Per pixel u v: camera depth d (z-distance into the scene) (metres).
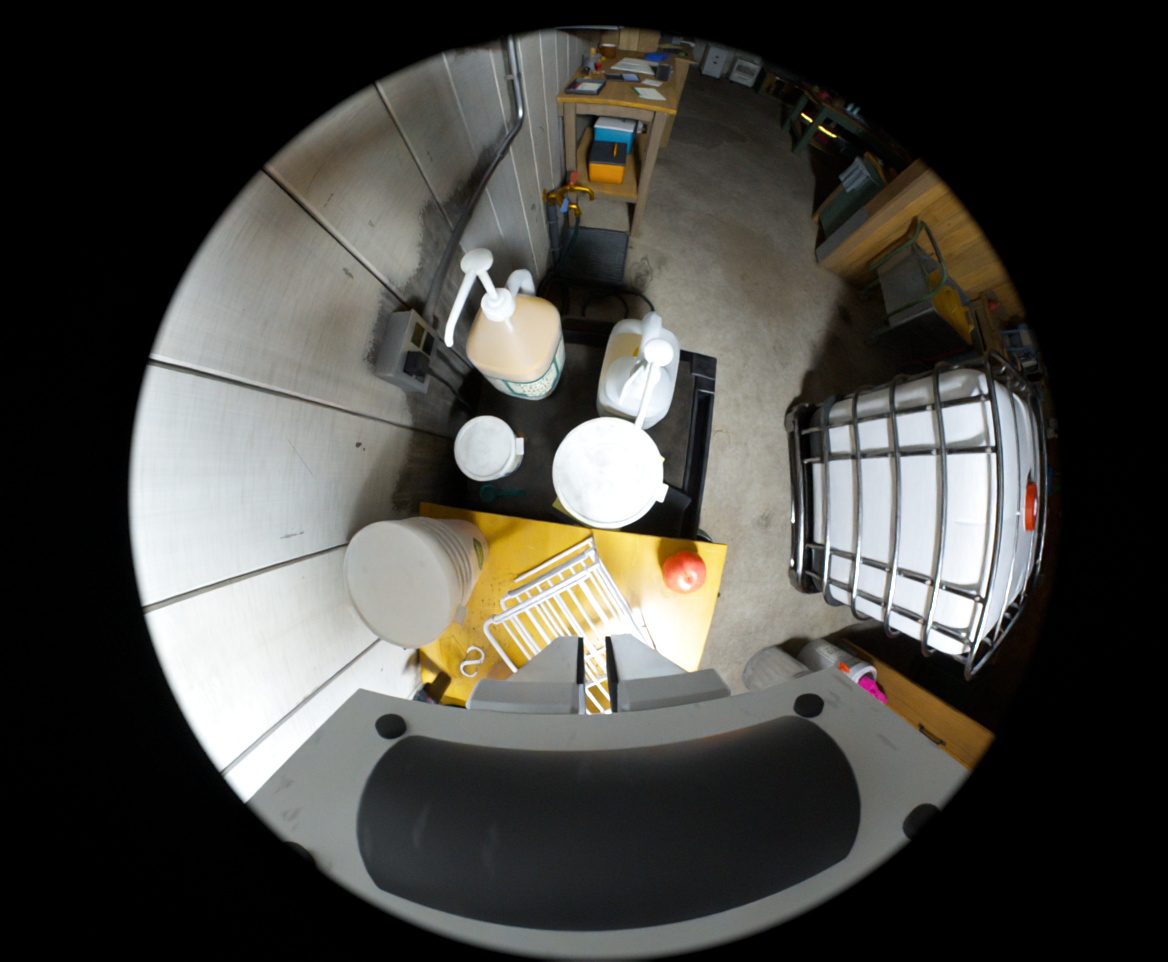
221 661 0.122
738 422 1.500
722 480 1.513
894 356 1.522
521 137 0.495
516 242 0.799
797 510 1.537
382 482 0.452
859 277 1.387
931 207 0.469
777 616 1.565
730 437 1.504
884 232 0.883
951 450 0.542
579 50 0.376
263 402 0.189
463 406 0.751
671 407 0.689
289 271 0.161
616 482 0.542
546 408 0.679
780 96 1.201
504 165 0.502
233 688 0.126
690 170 1.404
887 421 0.827
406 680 0.541
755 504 1.526
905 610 0.738
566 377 0.677
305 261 0.176
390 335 0.368
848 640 1.507
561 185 1.061
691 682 0.064
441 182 0.331
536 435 0.682
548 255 1.245
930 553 0.649
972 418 0.450
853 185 0.834
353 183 0.172
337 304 0.255
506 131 0.416
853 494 1.063
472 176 0.406
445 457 0.696
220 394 0.130
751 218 1.440
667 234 1.434
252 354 0.157
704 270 1.453
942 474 0.578
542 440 0.683
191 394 0.096
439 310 0.511
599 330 1.348
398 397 0.456
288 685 0.215
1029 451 0.393
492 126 0.353
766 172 1.414
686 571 0.544
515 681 0.067
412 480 0.556
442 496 0.710
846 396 1.141
